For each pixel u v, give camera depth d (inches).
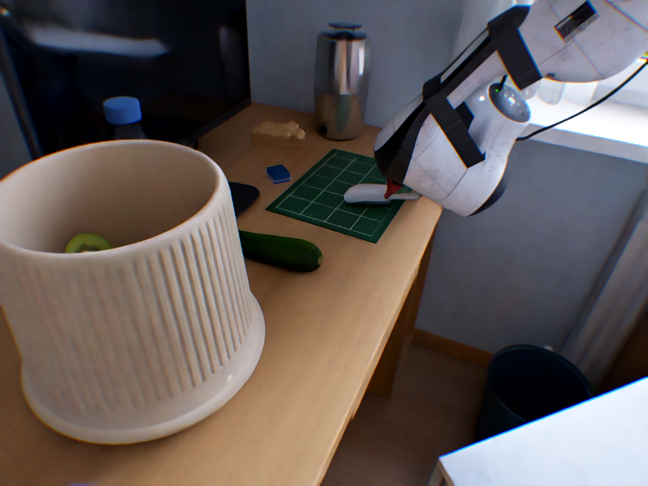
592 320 46.11
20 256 13.74
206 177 19.58
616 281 42.67
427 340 61.57
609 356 47.37
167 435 17.96
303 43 46.49
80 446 18.98
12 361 22.25
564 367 47.73
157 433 17.77
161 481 18.01
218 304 17.53
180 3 26.99
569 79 19.04
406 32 41.97
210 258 16.40
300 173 38.61
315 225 32.60
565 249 47.17
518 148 43.60
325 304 26.34
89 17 21.43
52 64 20.29
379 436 51.49
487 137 23.41
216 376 18.75
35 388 18.09
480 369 59.46
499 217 48.24
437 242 53.04
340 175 38.41
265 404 21.01
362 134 45.49
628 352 42.55
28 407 20.30
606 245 45.18
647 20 16.52
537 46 18.49
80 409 17.14
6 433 19.25
